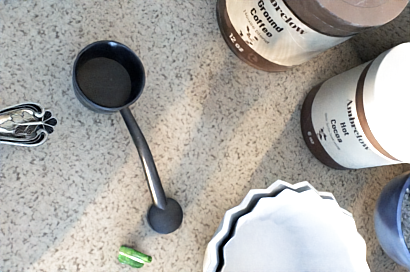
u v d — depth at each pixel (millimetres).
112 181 328
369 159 350
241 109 376
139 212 333
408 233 405
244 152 372
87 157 324
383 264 411
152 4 359
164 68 355
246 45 358
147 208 336
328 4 278
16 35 317
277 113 389
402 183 365
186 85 360
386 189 383
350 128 339
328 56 418
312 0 277
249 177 371
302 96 401
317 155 390
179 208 334
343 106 342
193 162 354
